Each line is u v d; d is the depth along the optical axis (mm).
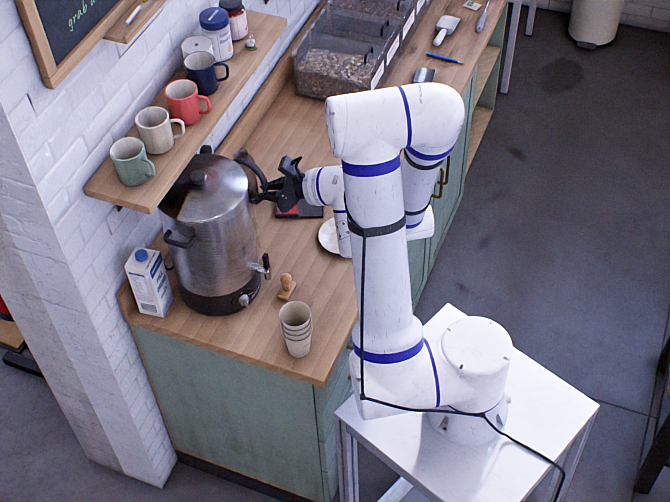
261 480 2926
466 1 3310
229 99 2259
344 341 2340
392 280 1810
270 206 2656
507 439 2096
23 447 3161
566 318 3437
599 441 3089
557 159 4015
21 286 2290
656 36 4580
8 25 1679
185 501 3003
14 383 3340
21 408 3267
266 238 2573
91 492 3037
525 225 3761
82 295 2198
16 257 2180
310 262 2507
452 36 3172
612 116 4190
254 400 2505
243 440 2742
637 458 3041
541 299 3502
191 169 2186
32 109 1821
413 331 1886
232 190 2143
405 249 1814
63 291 2217
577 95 4299
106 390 2583
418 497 2716
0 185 1953
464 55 3098
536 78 4396
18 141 1802
